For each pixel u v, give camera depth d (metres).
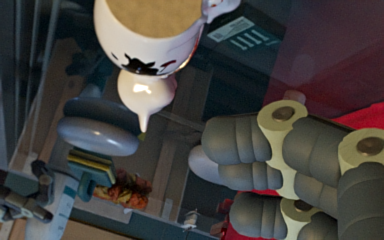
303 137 0.119
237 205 0.149
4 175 6.500
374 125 0.337
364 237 0.096
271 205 0.147
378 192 0.103
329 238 0.140
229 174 0.140
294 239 0.149
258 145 0.125
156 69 0.192
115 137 0.567
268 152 0.126
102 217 2.206
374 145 0.112
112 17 0.171
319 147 0.117
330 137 0.116
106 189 0.959
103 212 2.180
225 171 0.140
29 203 0.561
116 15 0.170
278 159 0.128
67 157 0.810
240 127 0.126
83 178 0.825
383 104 0.340
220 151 0.127
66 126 0.577
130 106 0.282
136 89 0.274
